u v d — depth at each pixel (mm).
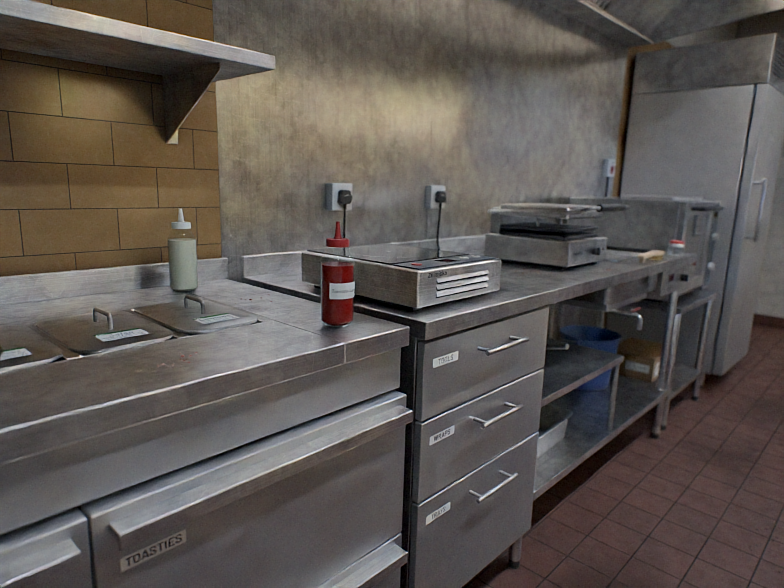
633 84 3349
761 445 2628
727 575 1734
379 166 1934
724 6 2918
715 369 3236
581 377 1846
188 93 1275
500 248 2032
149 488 758
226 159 1507
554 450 1980
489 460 1435
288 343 955
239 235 1573
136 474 750
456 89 2176
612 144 3324
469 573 1439
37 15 904
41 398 695
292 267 1707
